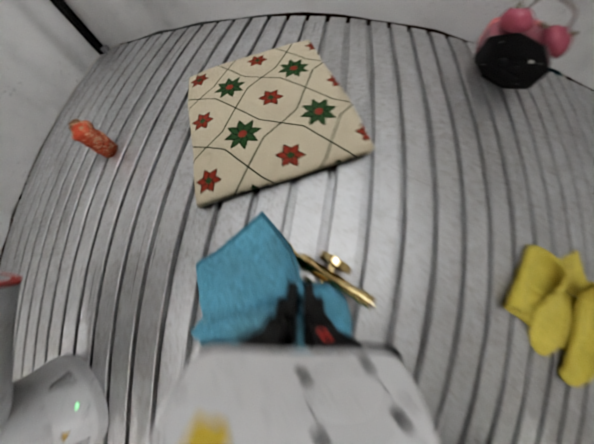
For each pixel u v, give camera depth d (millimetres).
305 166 227
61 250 260
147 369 204
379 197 229
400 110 266
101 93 353
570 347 144
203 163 241
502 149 230
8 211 300
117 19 339
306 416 52
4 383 101
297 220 232
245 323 175
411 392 58
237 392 61
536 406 142
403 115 254
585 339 142
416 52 289
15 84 256
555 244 188
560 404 135
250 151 237
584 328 144
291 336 119
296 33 320
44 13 252
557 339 154
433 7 263
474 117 248
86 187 284
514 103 245
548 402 140
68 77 363
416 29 305
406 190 229
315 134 234
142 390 197
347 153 227
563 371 140
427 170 231
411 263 208
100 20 338
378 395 58
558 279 164
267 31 331
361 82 274
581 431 119
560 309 161
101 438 176
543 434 130
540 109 238
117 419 188
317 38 311
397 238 217
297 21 333
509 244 198
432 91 261
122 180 275
